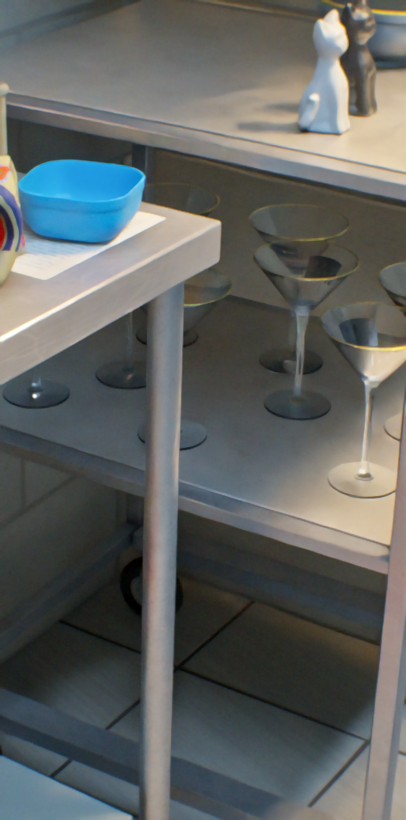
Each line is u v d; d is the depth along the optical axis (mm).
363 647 2453
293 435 1895
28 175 1483
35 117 1685
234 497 1770
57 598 2300
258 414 1938
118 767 1973
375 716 1747
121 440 1873
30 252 1443
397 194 1514
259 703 2327
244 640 2462
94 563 2366
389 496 1779
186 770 1962
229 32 1960
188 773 1957
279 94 1736
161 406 1578
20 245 1429
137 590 2470
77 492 2439
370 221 2207
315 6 2135
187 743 2244
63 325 1353
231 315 2185
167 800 1793
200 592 2572
